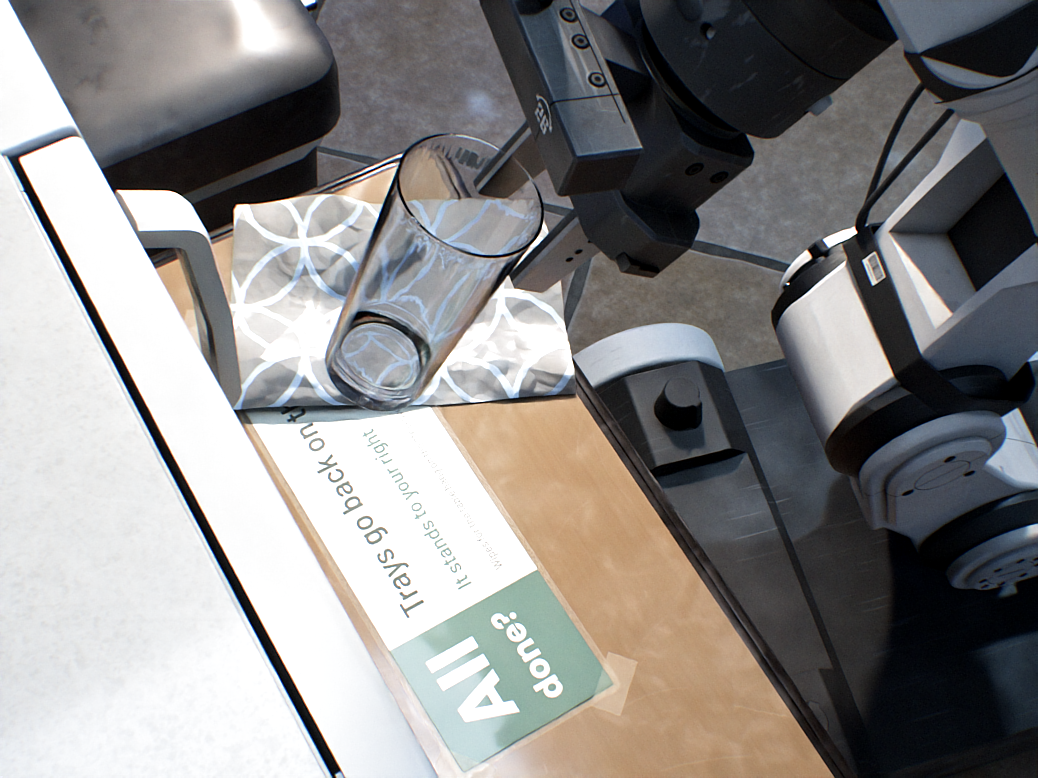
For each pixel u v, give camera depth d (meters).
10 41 0.703
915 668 1.455
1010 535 1.345
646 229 0.633
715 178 0.637
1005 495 1.342
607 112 0.568
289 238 0.965
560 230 0.670
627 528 0.902
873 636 1.468
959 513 1.347
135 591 0.577
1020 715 1.439
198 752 0.549
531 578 0.882
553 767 0.830
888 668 1.453
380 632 0.860
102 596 0.575
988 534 1.350
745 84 0.590
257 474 0.605
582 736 0.840
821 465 1.554
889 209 1.929
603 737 0.840
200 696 0.559
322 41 1.203
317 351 0.929
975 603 1.492
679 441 1.508
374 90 1.966
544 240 0.679
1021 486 1.335
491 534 0.894
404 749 0.556
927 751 1.416
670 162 0.619
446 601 0.872
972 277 1.051
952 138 0.993
